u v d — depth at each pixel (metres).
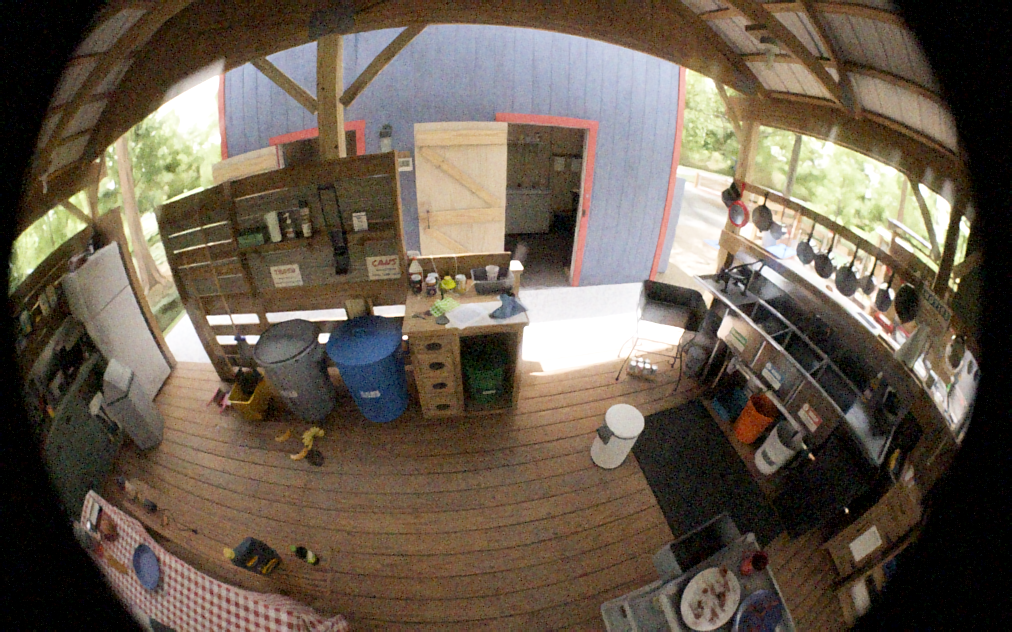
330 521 1.344
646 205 3.619
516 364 1.958
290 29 1.180
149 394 1.565
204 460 1.389
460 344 2.507
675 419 2.103
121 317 1.302
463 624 0.901
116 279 1.243
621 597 0.896
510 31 2.389
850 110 0.806
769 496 1.279
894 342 1.219
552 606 0.998
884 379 0.744
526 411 2.275
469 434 2.074
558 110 2.897
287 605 0.502
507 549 1.329
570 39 2.491
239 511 1.172
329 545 1.198
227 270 1.773
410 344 1.741
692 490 1.526
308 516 1.331
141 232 3.207
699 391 2.347
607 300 3.765
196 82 1.073
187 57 0.933
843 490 0.631
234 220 1.603
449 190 3.034
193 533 0.639
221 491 1.238
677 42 1.597
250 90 2.086
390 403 2.024
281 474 1.544
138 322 1.567
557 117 2.917
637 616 0.636
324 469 1.669
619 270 4.043
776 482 1.304
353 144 4.929
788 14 0.710
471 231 3.320
